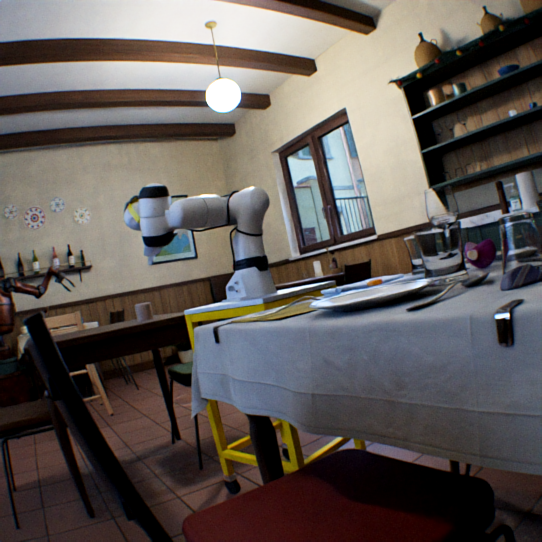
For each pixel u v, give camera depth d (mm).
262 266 1528
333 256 4560
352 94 3941
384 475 640
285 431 1290
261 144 5332
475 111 2906
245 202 1485
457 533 442
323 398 546
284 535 517
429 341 407
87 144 5119
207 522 583
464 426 370
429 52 2877
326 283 1525
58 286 4718
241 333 726
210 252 5948
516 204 2383
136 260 5337
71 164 4972
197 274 5794
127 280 5235
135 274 5305
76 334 1699
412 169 3538
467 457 366
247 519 580
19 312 4377
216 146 6222
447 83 3052
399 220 3755
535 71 2298
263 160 5349
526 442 309
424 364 414
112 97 3905
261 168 5412
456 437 379
